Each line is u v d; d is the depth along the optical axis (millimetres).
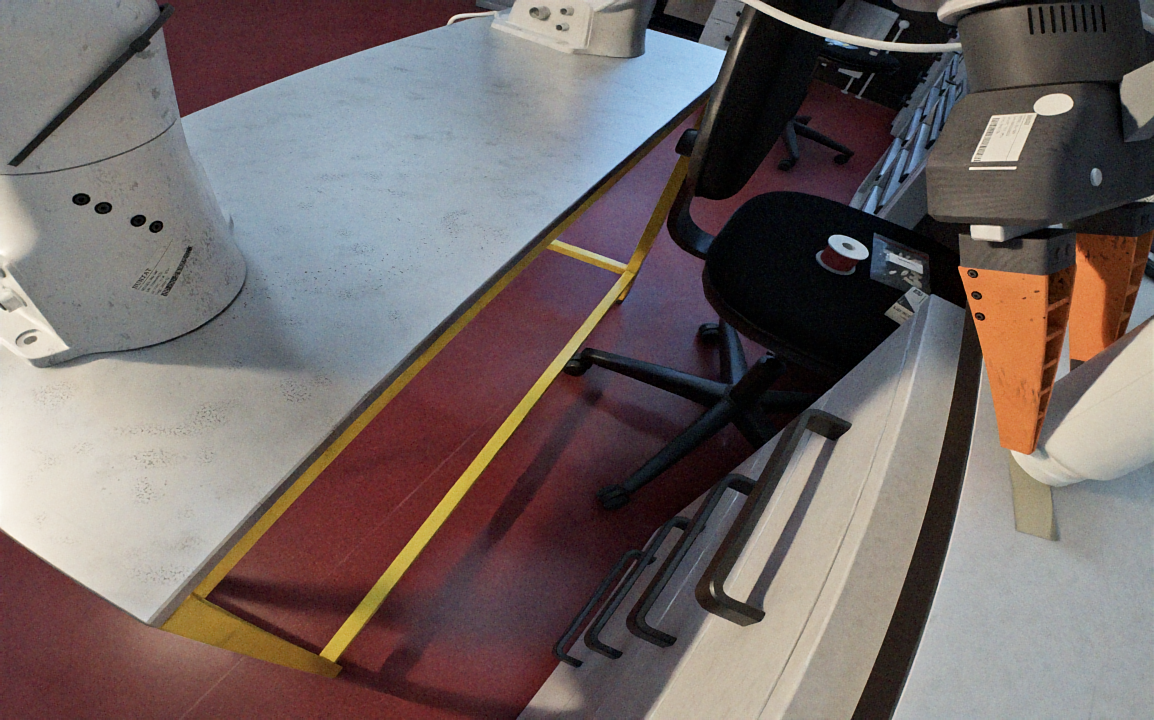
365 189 471
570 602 981
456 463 1130
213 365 332
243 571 909
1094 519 189
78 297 287
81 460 275
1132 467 167
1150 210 169
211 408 313
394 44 708
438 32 764
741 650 316
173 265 312
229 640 334
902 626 161
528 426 1216
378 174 489
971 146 144
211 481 285
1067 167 126
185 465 287
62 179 232
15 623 753
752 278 786
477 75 669
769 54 497
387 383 357
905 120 2468
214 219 345
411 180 490
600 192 576
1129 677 145
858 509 319
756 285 778
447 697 835
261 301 372
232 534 270
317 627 873
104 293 294
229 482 287
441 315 390
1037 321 155
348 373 347
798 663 246
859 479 352
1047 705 137
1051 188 127
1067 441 176
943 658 145
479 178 508
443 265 423
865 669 241
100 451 281
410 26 2715
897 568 281
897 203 1027
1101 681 144
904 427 350
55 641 753
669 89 740
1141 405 152
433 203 472
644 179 1959
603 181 553
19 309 317
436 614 927
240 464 295
